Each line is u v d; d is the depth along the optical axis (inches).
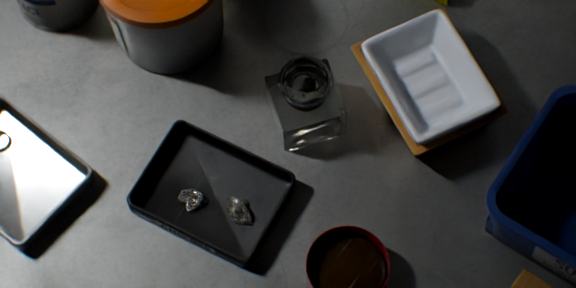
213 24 43.73
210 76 45.19
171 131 43.40
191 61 44.65
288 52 45.59
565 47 45.54
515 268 41.88
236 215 42.56
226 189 43.09
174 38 42.65
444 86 43.88
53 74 45.31
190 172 43.38
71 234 42.60
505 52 45.48
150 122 44.42
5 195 43.09
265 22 46.15
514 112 44.41
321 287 41.14
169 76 45.21
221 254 41.73
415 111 43.48
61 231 42.65
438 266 41.94
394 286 41.66
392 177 43.38
